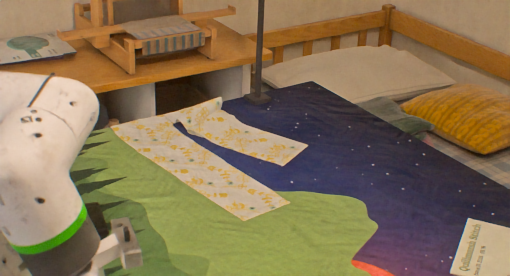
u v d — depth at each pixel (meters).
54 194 1.018
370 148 2.117
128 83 2.505
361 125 2.241
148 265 1.619
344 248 1.699
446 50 3.385
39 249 1.036
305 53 3.471
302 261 1.651
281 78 3.176
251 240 1.712
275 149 2.086
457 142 2.832
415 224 1.795
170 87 3.124
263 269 1.621
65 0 2.847
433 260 1.674
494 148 2.764
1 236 1.251
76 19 2.815
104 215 1.779
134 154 2.037
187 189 1.892
